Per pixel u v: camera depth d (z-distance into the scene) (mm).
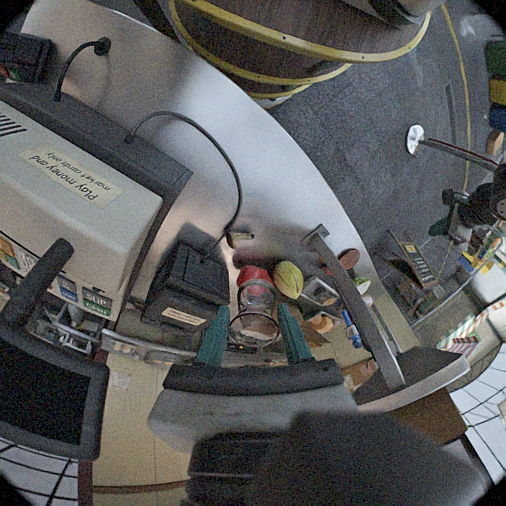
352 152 1023
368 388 245
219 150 225
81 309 1230
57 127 73
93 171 102
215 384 74
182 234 325
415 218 1610
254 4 69
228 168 251
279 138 226
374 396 168
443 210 1578
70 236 74
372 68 546
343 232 387
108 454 426
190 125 193
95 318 1386
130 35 70
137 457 555
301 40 114
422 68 421
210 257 381
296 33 105
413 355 335
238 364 1584
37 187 51
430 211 1557
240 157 242
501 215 76
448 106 580
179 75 137
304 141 959
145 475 455
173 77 137
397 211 1490
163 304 267
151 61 110
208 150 225
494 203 80
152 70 120
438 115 681
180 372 81
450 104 556
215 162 241
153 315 292
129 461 485
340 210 339
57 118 67
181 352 1271
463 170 1077
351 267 503
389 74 549
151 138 192
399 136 901
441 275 3876
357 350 1798
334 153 1028
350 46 111
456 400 1939
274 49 223
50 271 58
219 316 166
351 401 54
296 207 322
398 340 1446
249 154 240
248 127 209
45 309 1664
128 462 473
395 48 92
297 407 57
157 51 102
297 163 259
